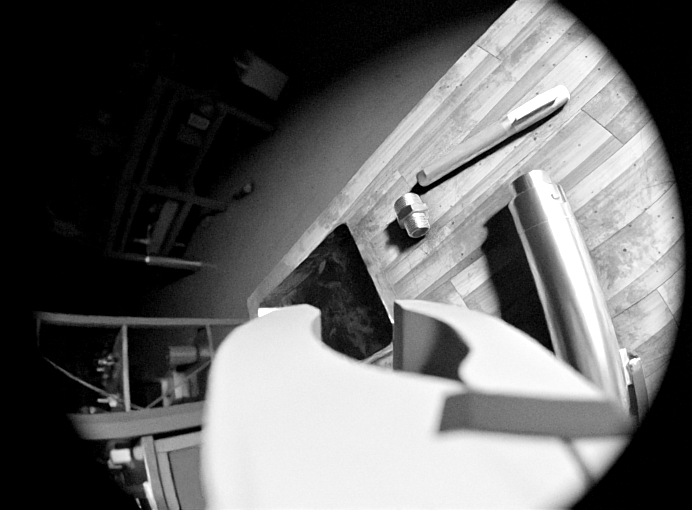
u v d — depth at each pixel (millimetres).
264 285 455
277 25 2709
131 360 5515
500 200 227
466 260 240
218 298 2634
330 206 370
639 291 157
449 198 258
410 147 296
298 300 387
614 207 172
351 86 1730
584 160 188
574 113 194
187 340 3106
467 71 260
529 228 179
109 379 1359
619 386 136
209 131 2389
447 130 268
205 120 2338
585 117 188
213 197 3094
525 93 221
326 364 59
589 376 143
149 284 4879
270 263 2081
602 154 179
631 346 156
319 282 362
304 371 56
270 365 59
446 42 1290
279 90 2165
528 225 179
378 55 1604
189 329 3096
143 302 5103
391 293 276
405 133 303
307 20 2281
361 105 1642
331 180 1733
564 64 200
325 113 1874
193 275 3208
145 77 1729
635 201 163
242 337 74
